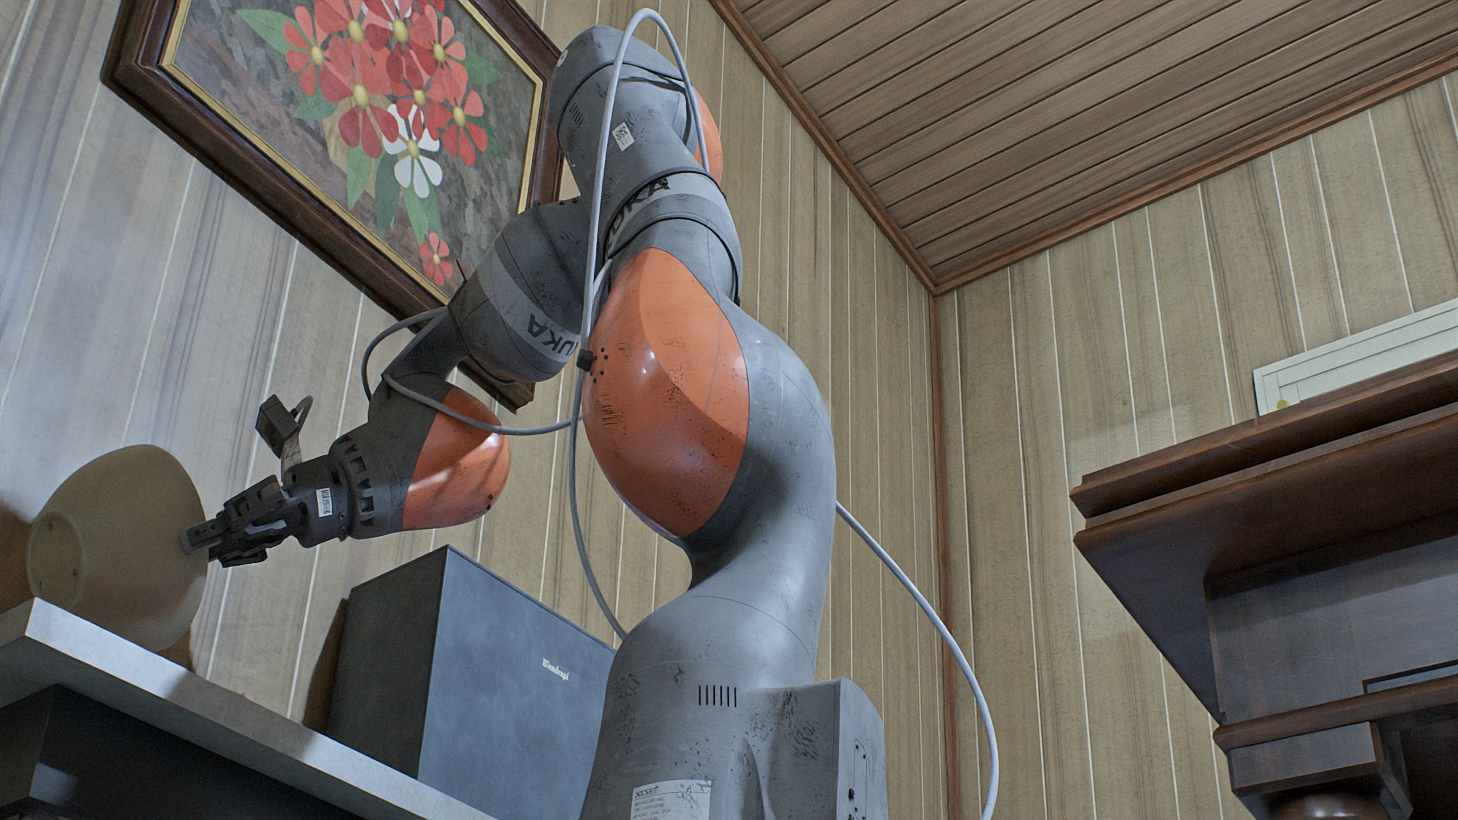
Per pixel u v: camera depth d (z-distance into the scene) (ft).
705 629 3.227
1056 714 10.914
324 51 6.769
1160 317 11.652
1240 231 11.472
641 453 3.424
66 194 5.406
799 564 3.483
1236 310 11.226
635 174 4.216
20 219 5.213
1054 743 10.834
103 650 3.403
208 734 3.724
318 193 6.520
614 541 8.008
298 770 3.918
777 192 10.888
